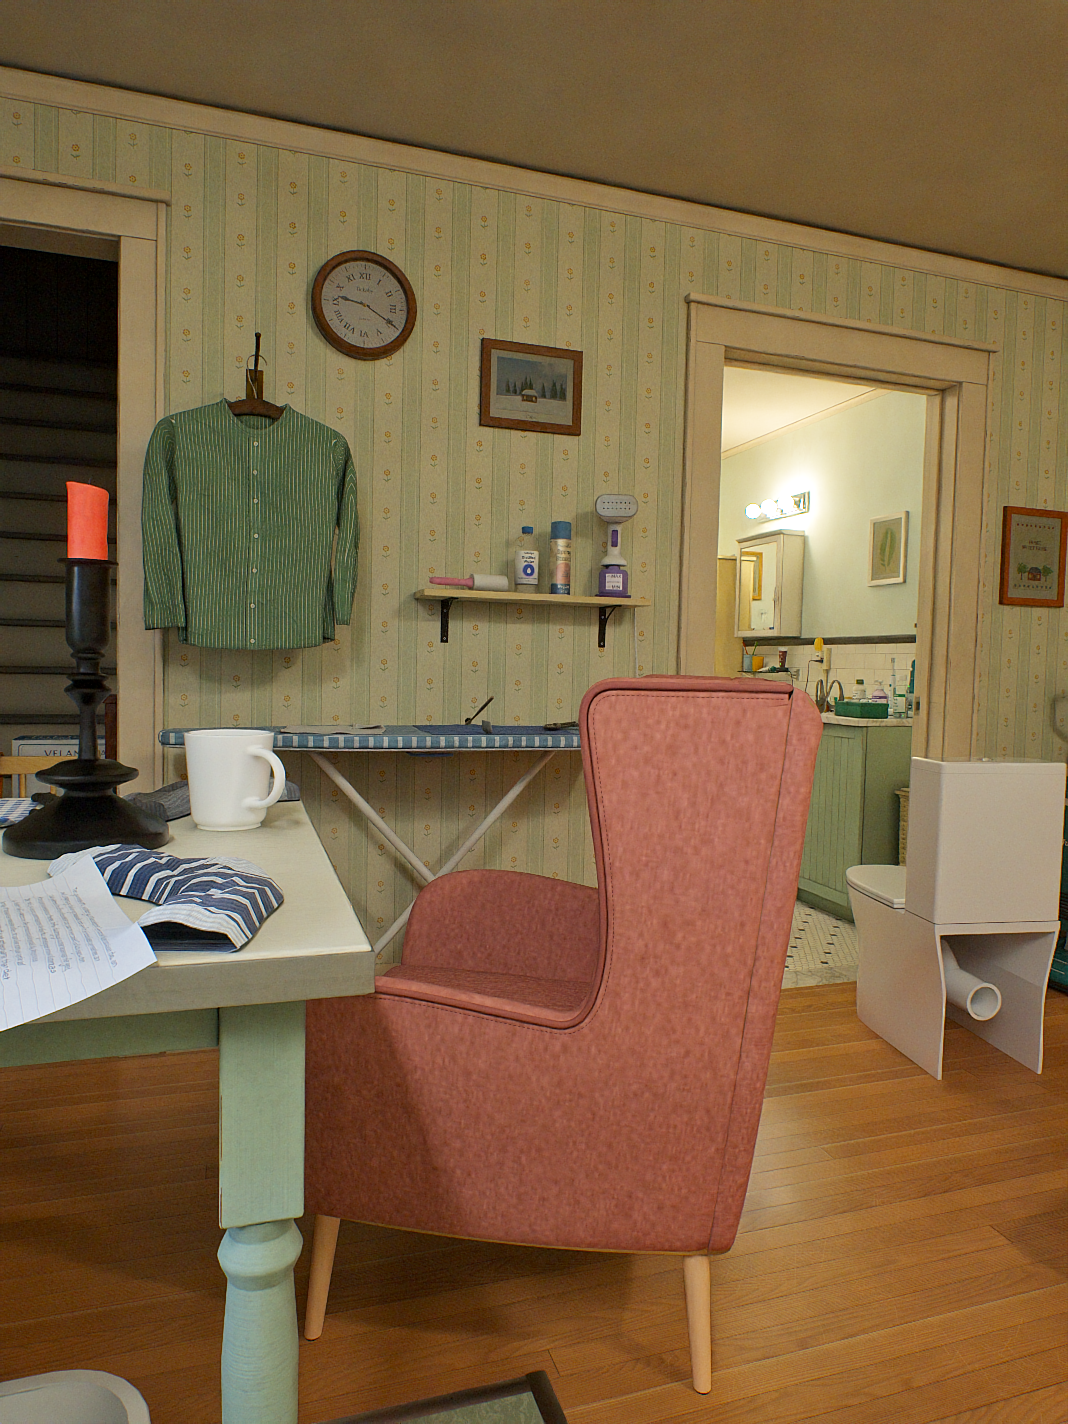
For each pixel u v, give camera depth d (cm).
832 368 297.6
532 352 261.5
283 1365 57.2
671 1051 120.3
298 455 220.8
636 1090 121.6
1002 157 247.0
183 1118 207.2
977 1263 162.3
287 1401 57.6
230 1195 55.0
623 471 274.2
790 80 217.2
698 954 118.3
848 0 190.4
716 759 114.6
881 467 453.3
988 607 320.1
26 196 219.7
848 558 477.4
